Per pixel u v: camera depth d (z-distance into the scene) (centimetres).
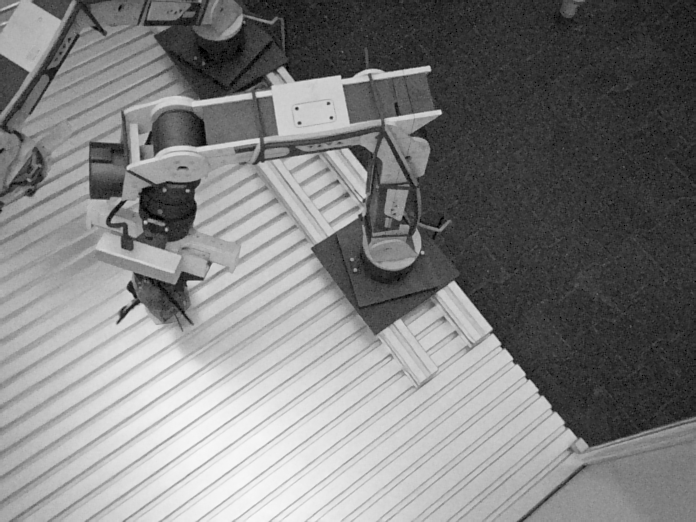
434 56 224.8
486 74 223.5
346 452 104.8
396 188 80.1
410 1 233.1
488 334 115.3
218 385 108.5
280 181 117.8
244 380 107.9
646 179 212.4
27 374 105.8
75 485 100.2
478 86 221.6
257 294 113.7
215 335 110.4
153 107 69.0
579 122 218.8
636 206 208.3
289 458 105.0
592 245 202.0
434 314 114.6
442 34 228.5
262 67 126.0
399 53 224.3
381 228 91.6
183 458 103.8
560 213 205.3
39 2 83.9
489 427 108.0
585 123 218.8
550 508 97.6
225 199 120.0
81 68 128.3
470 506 104.3
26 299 110.4
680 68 230.4
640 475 80.1
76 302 110.8
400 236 95.1
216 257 81.4
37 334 108.3
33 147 90.3
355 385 110.1
